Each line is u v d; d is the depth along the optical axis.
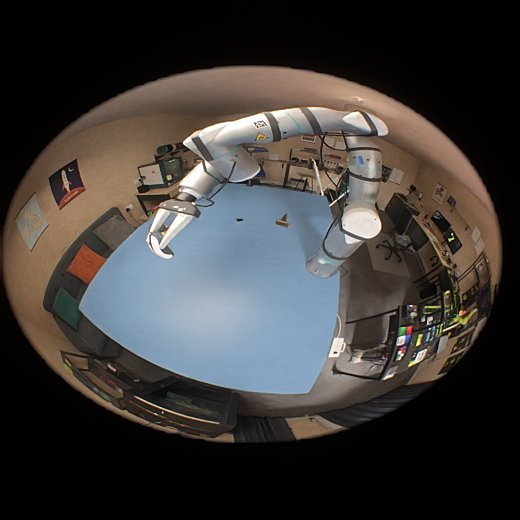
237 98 0.566
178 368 0.341
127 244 0.763
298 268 0.686
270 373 0.354
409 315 0.540
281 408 0.465
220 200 1.105
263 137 0.216
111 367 0.503
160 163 1.222
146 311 0.503
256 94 0.414
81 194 0.773
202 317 0.514
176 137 1.514
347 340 1.096
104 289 0.540
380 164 0.237
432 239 1.264
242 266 0.686
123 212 1.567
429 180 1.158
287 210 1.026
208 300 0.566
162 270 0.652
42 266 0.421
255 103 0.818
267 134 0.205
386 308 1.307
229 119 1.826
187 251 0.737
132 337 0.403
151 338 0.420
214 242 0.785
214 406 0.339
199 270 0.663
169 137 1.388
